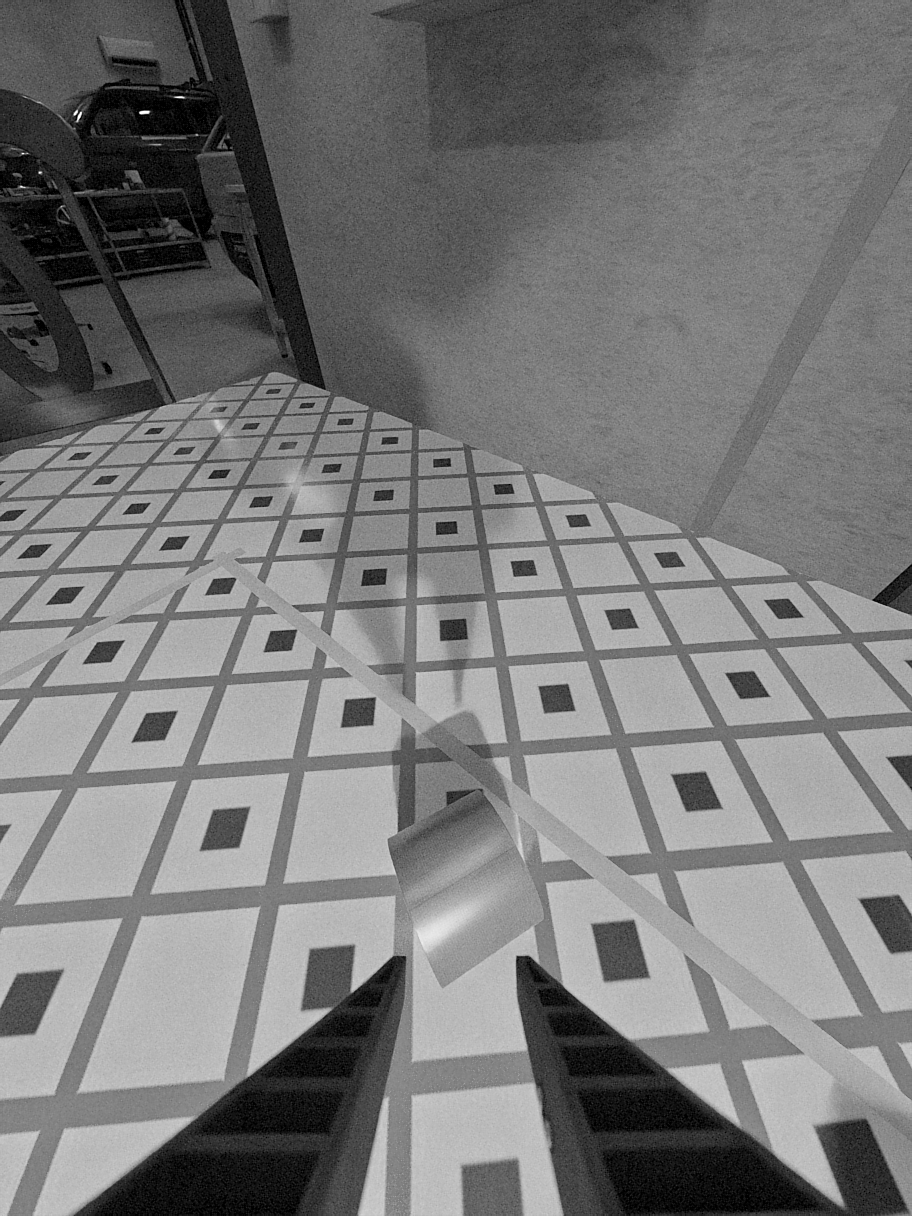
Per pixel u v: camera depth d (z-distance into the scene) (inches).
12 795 9.77
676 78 18.27
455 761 10.16
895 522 22.18
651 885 8.36
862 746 10.24
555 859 8.70
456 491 18.50
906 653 12.13
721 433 25.22
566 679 11.72
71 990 7.42
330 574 14.89
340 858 8.78
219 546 16.10
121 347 132.24
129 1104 6.49
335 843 8.98
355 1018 3.13
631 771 9.93
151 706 11.35
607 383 27.99
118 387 40.96
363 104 27.88
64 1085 6.64
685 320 23.15
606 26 18.72
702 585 14.20
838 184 17.06
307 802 9.57
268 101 32.57
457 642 12.69
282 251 41.51
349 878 8.53
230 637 12.97
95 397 40.65
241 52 31.62
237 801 9.61
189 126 290.49
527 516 17.11
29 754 10.46
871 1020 6.99
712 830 9.03
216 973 7.55
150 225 416.74
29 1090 6.60
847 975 7.38
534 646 12.53
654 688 11.47
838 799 9.41
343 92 28.29
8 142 31.09
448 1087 6.57
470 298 31.00
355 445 21.71
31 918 8.15
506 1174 5.99
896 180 16.05
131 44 349.64
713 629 12.87
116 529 16.99
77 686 11.83
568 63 20.24
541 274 26.74
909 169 15.77
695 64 17.69
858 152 16.30
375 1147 6.17
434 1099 6.49
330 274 39.00
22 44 317.22
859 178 16.64
